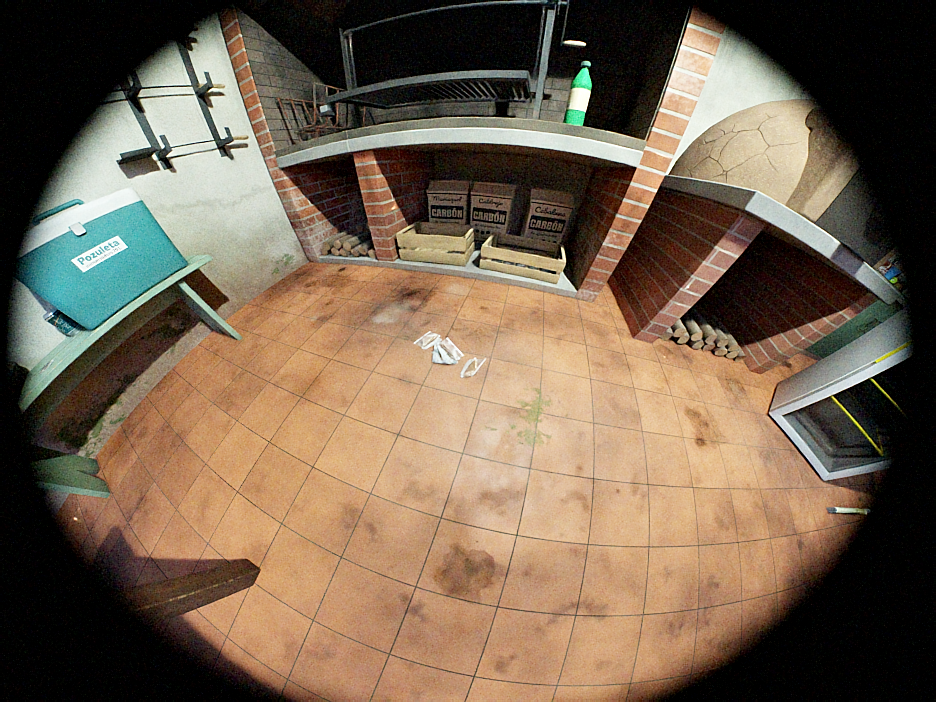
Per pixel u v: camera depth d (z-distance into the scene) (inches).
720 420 22.52
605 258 33.51
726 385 27.07
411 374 28.76
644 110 15.64
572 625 9.05
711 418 22.95
